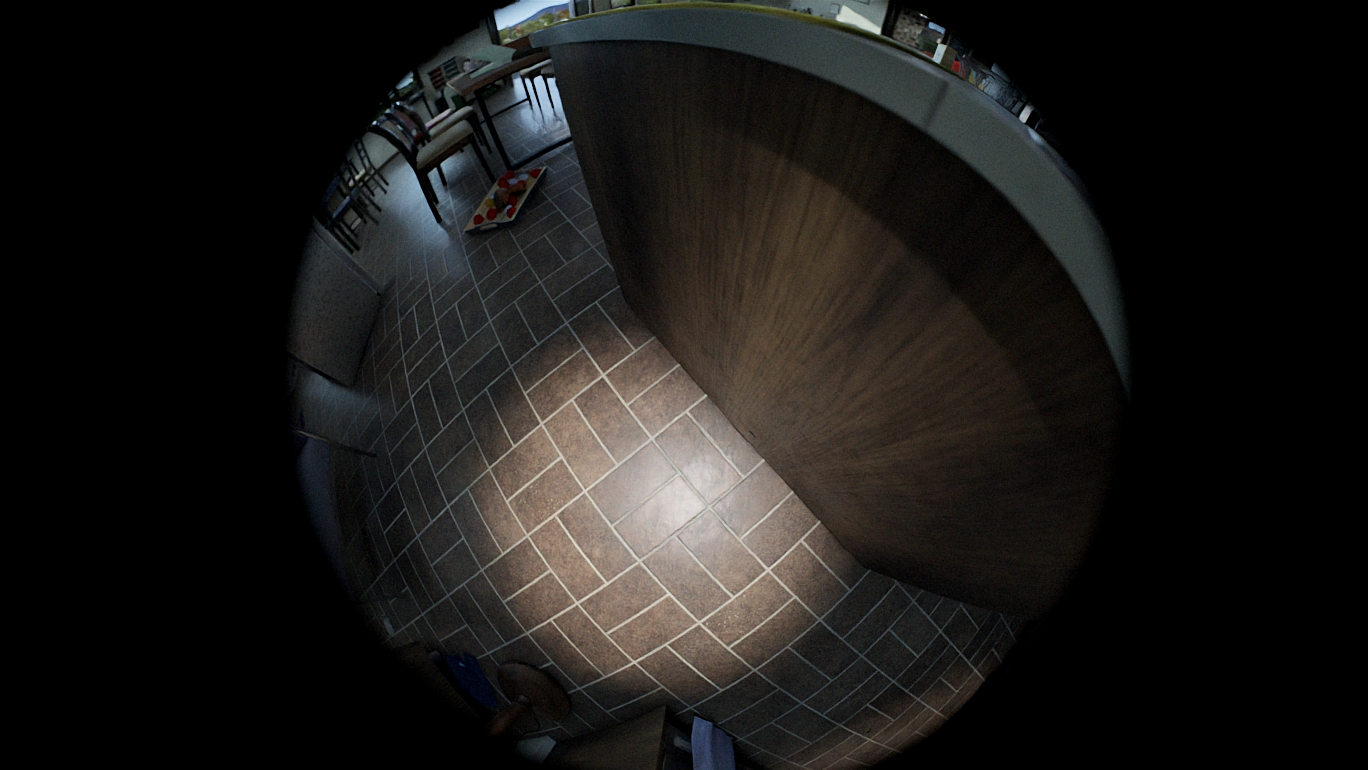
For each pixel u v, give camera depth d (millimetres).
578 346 1011
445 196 1417
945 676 548
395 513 734
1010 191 64
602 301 1076
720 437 920
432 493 792
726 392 682
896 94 75
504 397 938
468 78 845
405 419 880
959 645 604
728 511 844
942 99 61
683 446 907
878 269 179
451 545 733
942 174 100
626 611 721
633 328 1039
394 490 768
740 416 717
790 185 189
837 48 73
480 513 791
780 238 239
